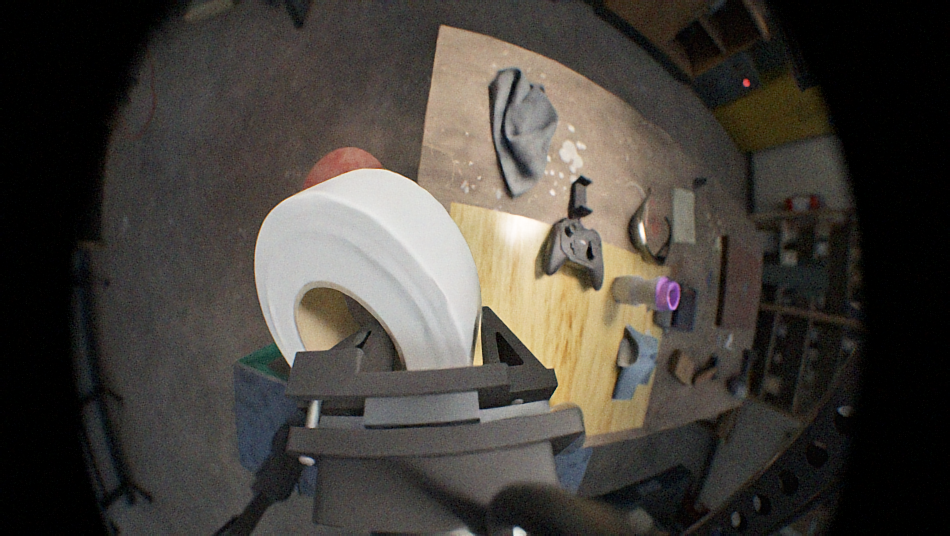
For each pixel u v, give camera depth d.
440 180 0.407
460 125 0.397
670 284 0.338
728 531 0.098
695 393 0.646
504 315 0.461
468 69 0.381
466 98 0.390
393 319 0.107
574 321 0.491
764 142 1.235
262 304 0.123
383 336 0.111
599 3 1.033
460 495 0.060
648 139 0.471
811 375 0.876
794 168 1.029
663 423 0.620
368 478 0.061
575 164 0.446
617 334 0.520
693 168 0.515
